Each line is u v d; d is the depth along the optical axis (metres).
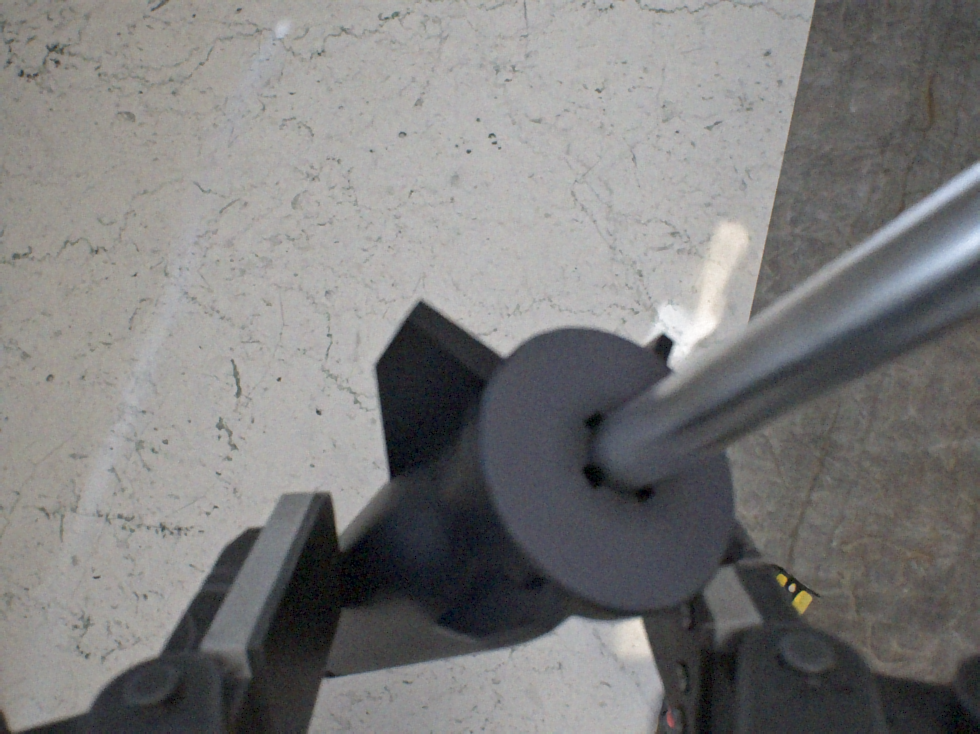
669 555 0.070
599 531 0.067
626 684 0.407
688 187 0.466
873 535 0.413
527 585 0.066
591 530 0.067
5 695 0.435
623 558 0.067
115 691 0.067
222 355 0.470
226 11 0.526
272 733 0.077
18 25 0.541
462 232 0.473
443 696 0.414
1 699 0.435
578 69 0.491
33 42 0.536
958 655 0.396
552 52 0.495
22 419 0.472
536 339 0.075
